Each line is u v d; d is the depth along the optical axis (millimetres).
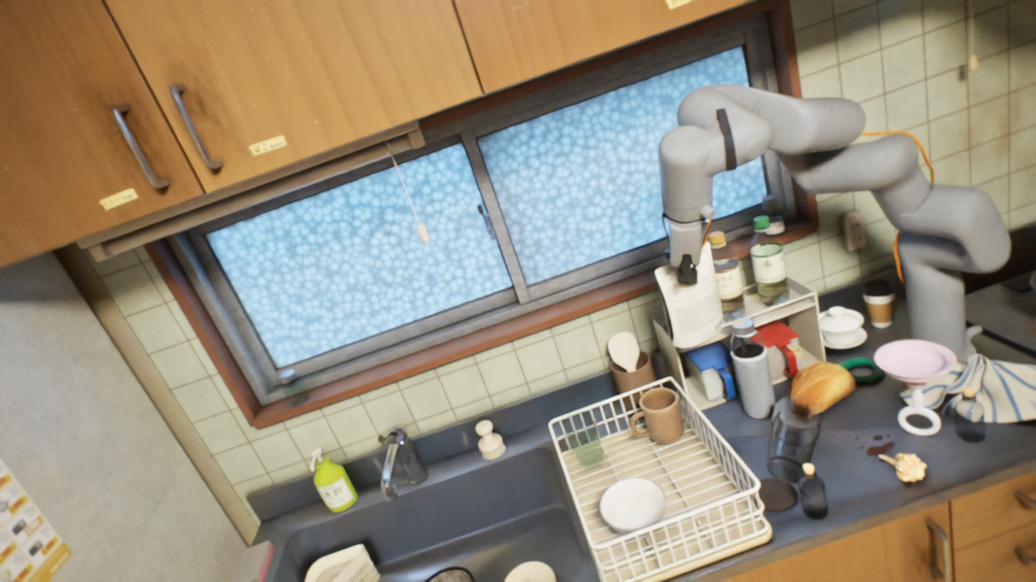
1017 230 1375
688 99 789
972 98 1265
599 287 1372
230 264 1316
